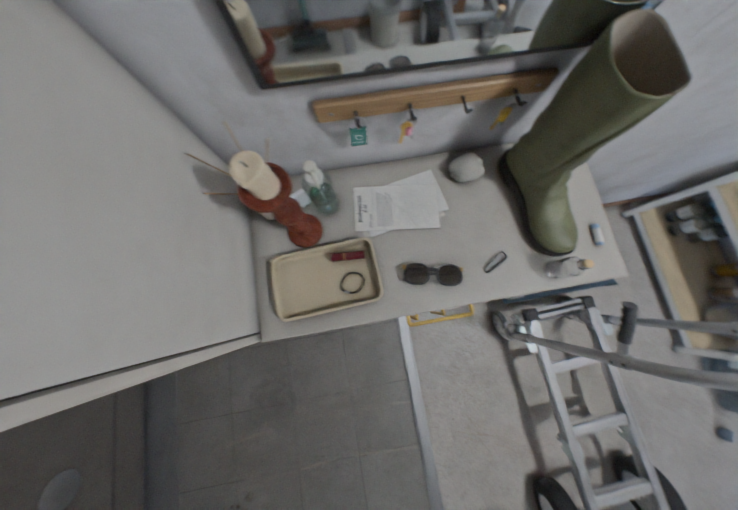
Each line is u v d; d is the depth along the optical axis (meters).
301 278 0.555
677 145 0.841
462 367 1.370
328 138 0.500
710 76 0.519
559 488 1.128
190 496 1.234
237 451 1.275
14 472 0.824
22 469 0.843
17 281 0.181
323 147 0.524
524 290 0.560
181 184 0.371
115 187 0.267
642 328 1.426
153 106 0.341
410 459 1.281
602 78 0.330
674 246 1.420
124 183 0.278
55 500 0.904
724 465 1.298
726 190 1.120
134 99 0.311
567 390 1.356
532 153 0.496
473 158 0.569
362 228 0.579
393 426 1.309
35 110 0.208
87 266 0.227
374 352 1.378
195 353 0.345
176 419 1.298
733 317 1.348
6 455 0.814
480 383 1.356
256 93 0.374
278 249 0.569
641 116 0.342
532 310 1.157
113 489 1.095
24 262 0.186
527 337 1.112
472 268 0.567
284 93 0.382
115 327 0.243
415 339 1.395
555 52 0.395
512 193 0.604
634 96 0.314
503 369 1.372
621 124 0.353
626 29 0.342
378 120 0.475
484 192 0.604
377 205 0.590
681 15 0.371
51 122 0.218
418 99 0.419
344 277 0.551
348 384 1.345
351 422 1.309
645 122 0.656
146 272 0.287
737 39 0.435
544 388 1.356
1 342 0.168
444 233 0.582
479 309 1.432
